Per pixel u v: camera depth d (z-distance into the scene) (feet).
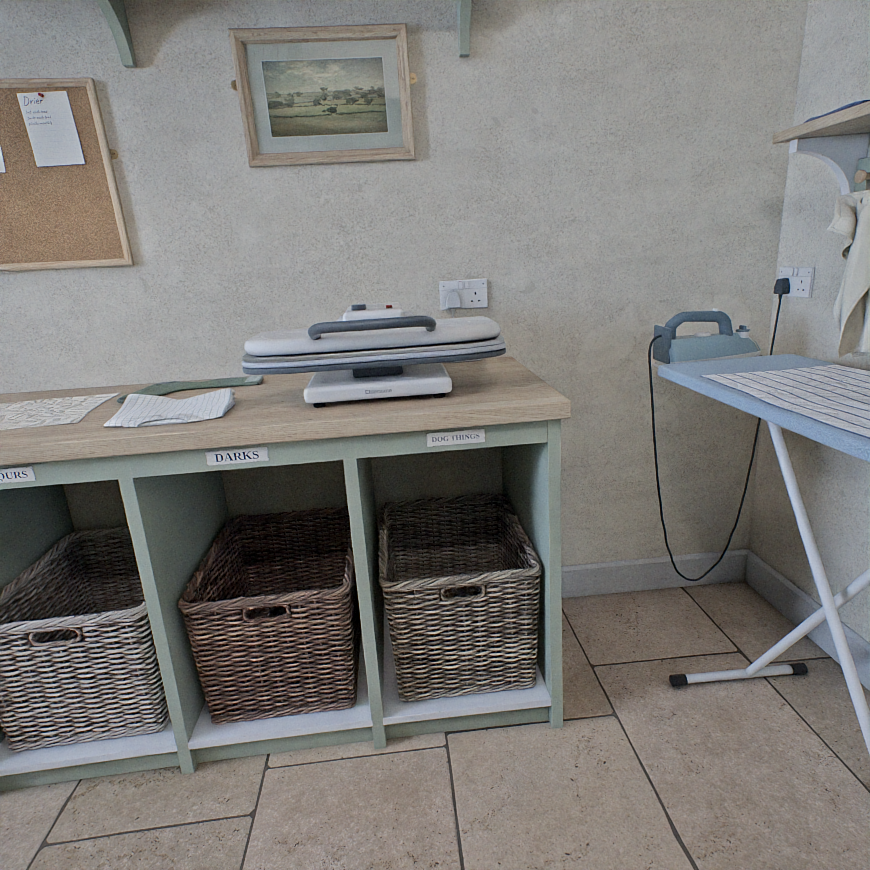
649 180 5.860
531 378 5.073
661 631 6.344
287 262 5.787
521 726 5.203
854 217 4.726
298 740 5.088
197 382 5.693
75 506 6.284
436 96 5.501
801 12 5.577
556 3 5.383
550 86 5.559
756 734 4.999
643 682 5.633
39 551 5.730
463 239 5.863
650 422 6.562
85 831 4.551
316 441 4.277
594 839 4.207
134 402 4.686
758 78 5.696
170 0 5.144
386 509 6.254
